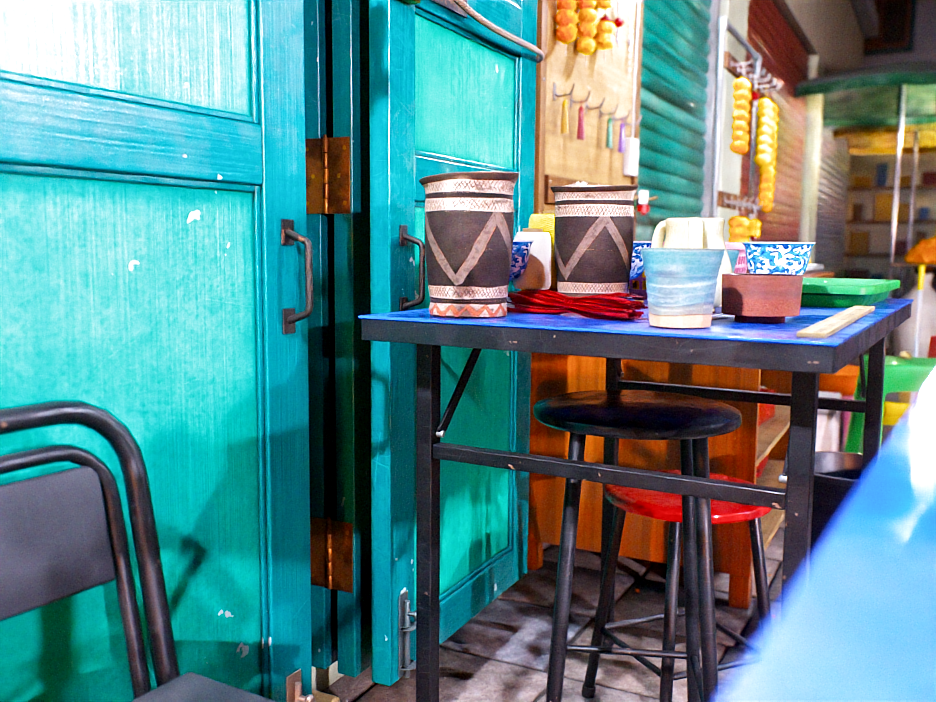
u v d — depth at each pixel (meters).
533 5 1.796
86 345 0.895
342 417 1.432
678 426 1.150
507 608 2.121
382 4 1.325
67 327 0.876
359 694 1.716
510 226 1.145
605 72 2.680
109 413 0.851
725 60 3.304
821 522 1.796
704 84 4.436
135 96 0.919
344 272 1.403
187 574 1.031
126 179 0.916
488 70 1.656
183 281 0.997
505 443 1.830
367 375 1.449
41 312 0.851
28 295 0.838
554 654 1.230
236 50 1.043
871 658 0.204
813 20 7.208
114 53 0.902
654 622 2.053
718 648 1.924
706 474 1.194
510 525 1.864
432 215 1.132
